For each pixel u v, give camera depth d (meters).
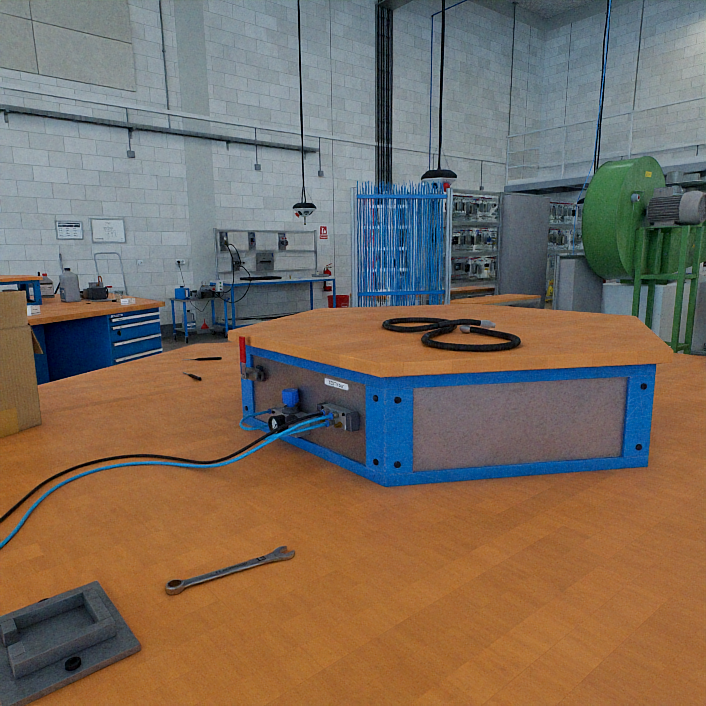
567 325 1.308
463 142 12.398
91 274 7.866
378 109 10.685
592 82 13.028
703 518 0.850
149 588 0.688
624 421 1.028
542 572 0.711
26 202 7.268
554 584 0.686
